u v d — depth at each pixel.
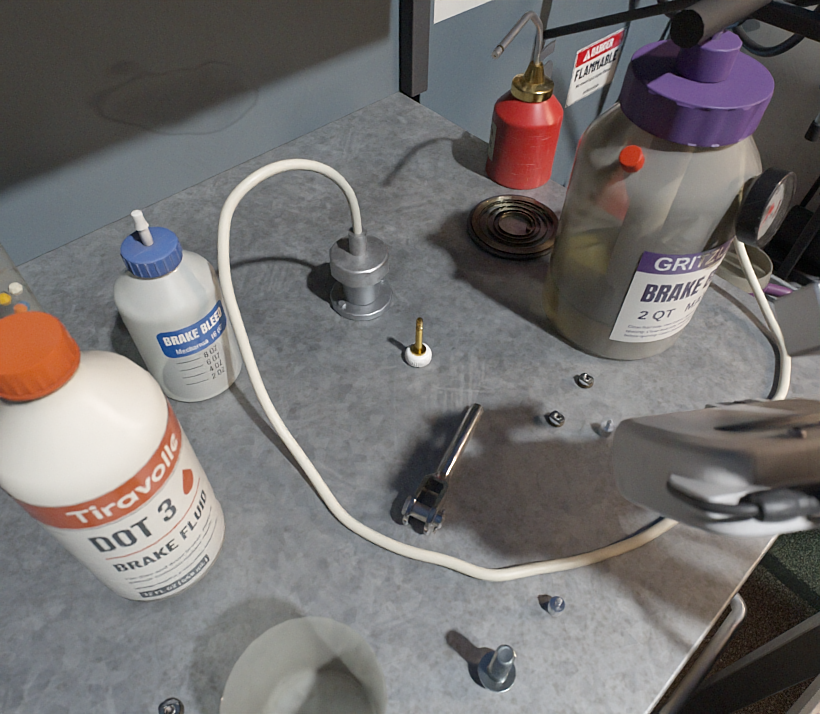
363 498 0.473
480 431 0.512
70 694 0.387
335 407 0.524
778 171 0.421
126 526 0.335
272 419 0.475
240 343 0.460
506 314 0.594
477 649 0.407
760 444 0.232
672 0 0.815
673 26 0.375
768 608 1.326
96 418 0.300
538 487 0.481
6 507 0.463
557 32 0.959
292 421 0.515
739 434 0.247
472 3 0.835
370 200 0.700
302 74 0.725
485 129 1.025
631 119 0.431
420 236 0.663
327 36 0.718
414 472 0.487
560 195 0.712
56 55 0.538
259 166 0.736
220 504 0.454
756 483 0.229
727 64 0.402
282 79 0.710
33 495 0.298
